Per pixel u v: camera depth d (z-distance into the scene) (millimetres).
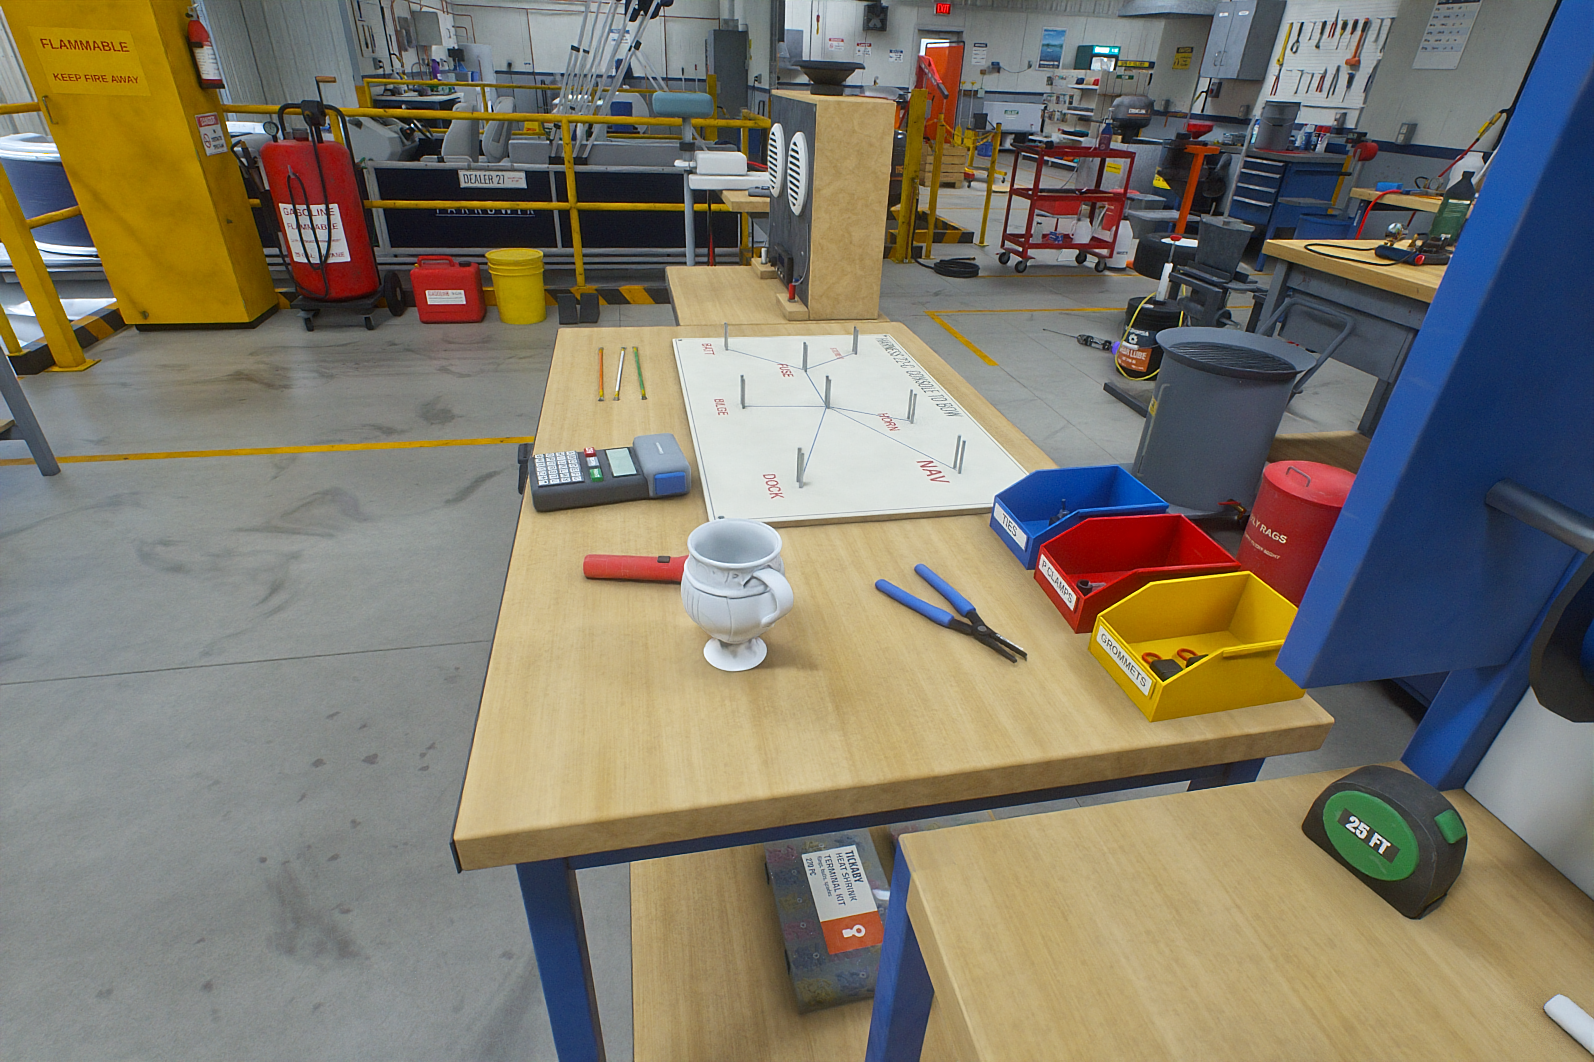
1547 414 432
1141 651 792
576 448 1161
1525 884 532
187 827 1579
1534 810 554
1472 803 592
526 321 4609
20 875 1475
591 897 1482
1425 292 2211
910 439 1207
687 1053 1062
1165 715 710
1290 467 2290
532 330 4521
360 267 4255
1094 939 486
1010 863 531
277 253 5791
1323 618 490
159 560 2383
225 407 3399
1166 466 2663
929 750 671
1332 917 506
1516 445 439
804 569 905
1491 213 379
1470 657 529
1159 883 522
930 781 652
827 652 778
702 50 14622
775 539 720
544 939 701
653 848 676
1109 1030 440
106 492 2726
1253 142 7361
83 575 2302
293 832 1579
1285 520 2271
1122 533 894
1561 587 508
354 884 1486
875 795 647
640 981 1143
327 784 1685
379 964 1358
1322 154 6562
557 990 741
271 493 2765
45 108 3661
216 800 1638
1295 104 6472
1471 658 530
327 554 2447
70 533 2493
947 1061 1066
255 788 1668
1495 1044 442
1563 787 535
